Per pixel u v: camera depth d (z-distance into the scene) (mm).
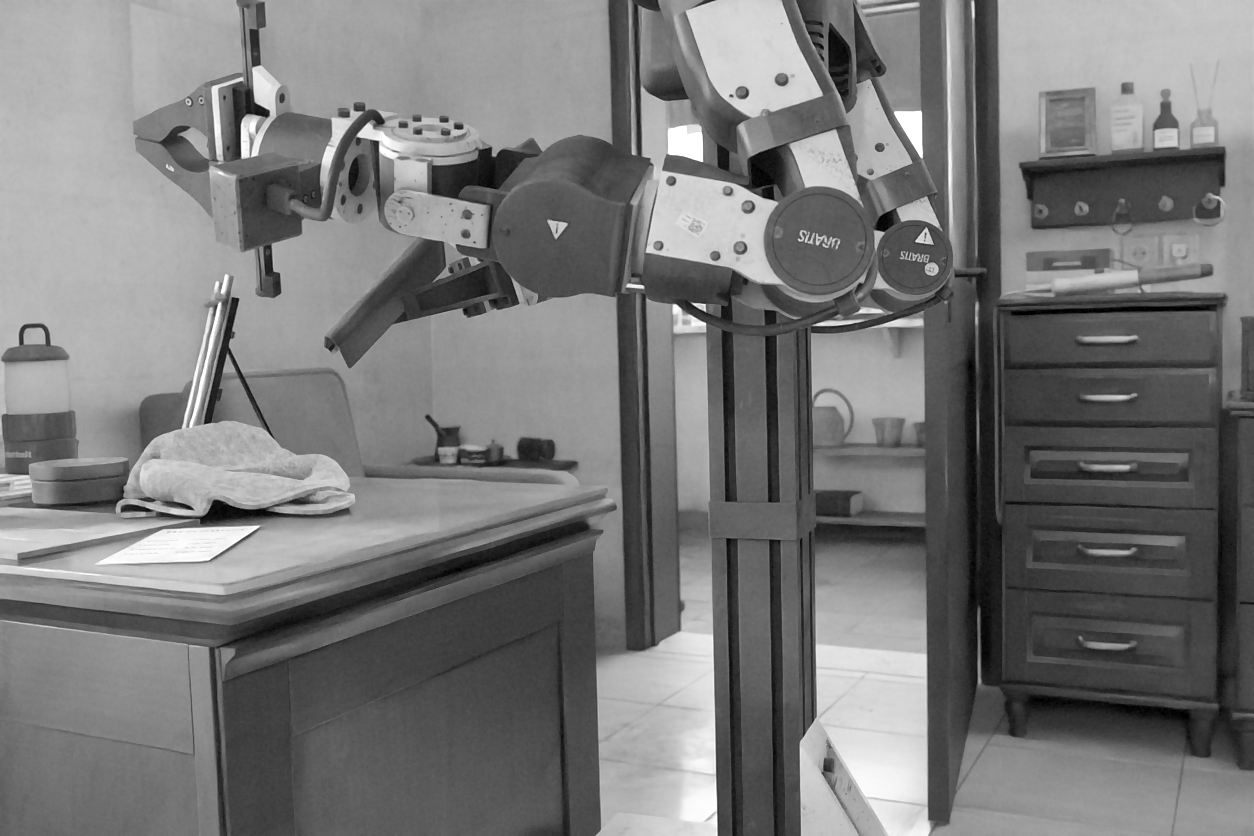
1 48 2518
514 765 1058
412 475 3100
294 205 630
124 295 2808
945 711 2259
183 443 1139
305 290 3350
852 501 5289
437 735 957
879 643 3628
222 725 750
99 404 2749
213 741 750
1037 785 2467
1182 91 2865
